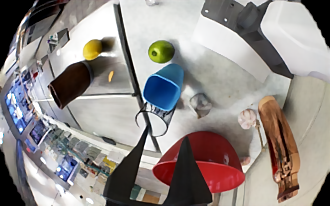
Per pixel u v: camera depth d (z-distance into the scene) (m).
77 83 0.311
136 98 0.403
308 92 0.114
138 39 0.259
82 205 4.266
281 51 0.058
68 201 3.065
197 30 0.205
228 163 0.226
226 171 0.374
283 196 0.073
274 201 0.155
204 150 0.259
